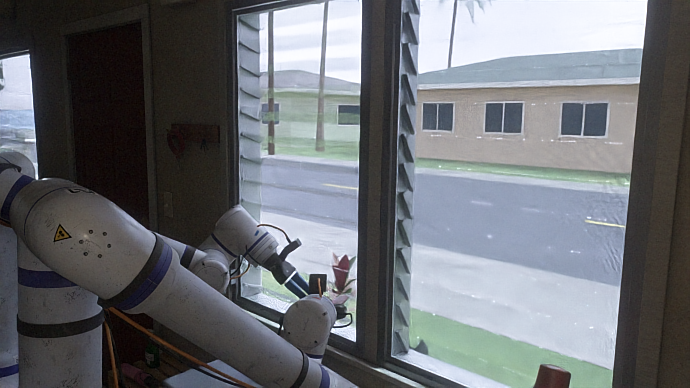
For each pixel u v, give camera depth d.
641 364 1.156
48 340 0.813
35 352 0.814
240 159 2.141
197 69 2.224
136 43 2.557
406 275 1.717
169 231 2.513
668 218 1.095
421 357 1.594
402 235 1.599
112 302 0.750
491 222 1.395
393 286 1.637
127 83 2.662
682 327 1.108
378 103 1.593
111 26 2.709
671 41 1.062
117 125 2.783
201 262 1.361
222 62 2.081
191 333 0.828
